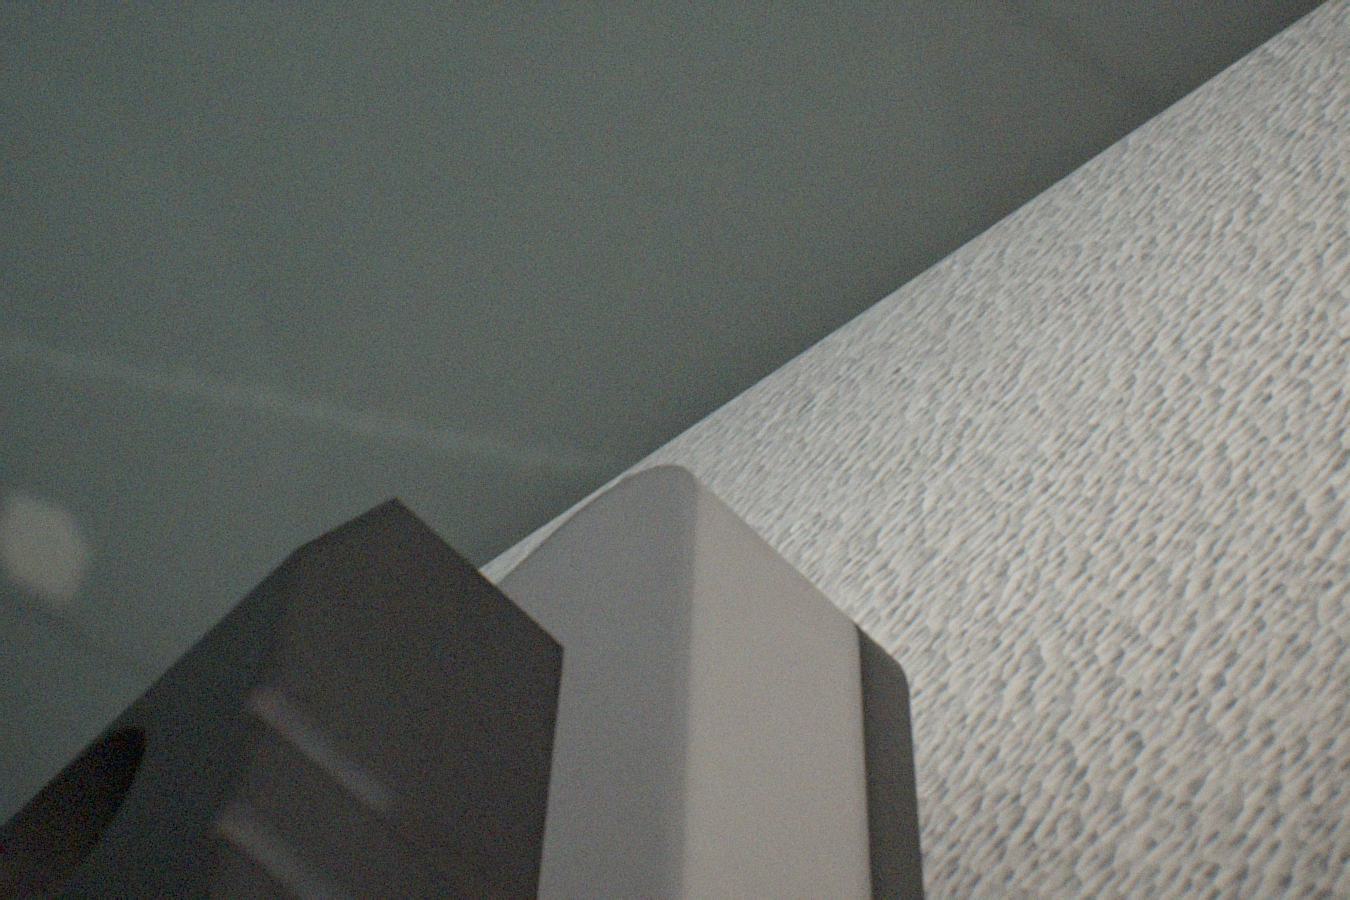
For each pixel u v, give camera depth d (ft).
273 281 0.464
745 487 0.402
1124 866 0.247
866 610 0.334
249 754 0.212
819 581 0.352
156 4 0.455
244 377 0.469
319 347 0.466
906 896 0.235
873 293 0.448
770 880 0.221
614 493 0.272
